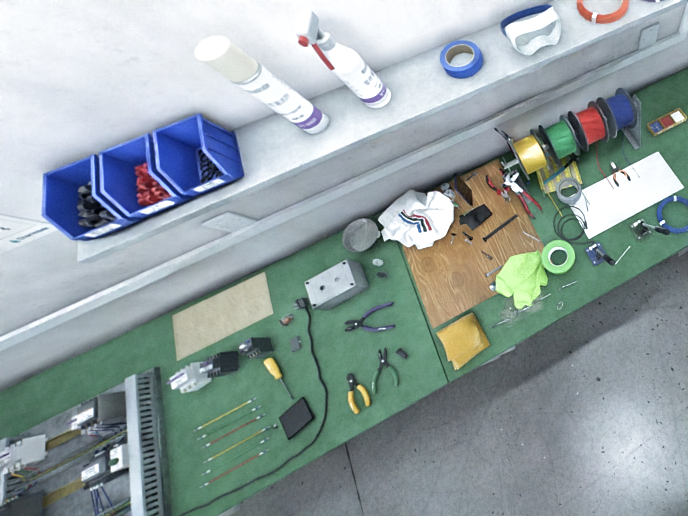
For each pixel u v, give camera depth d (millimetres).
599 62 1215
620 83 1397
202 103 694
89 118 623
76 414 1056
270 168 733
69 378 1108
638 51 1261
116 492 983
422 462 1683
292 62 713
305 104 707
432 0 746
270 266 1230
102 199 641
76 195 678
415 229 1192
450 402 1775
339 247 1251
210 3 572
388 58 810
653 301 1939
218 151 693
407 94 797
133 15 539
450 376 1091
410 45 809
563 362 1834
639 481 1641
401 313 1163
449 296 1180
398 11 731
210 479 1004
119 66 582
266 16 624
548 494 1629
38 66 535
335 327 1151
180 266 1026
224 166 693
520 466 1670
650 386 1785
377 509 1619
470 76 812
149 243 919
